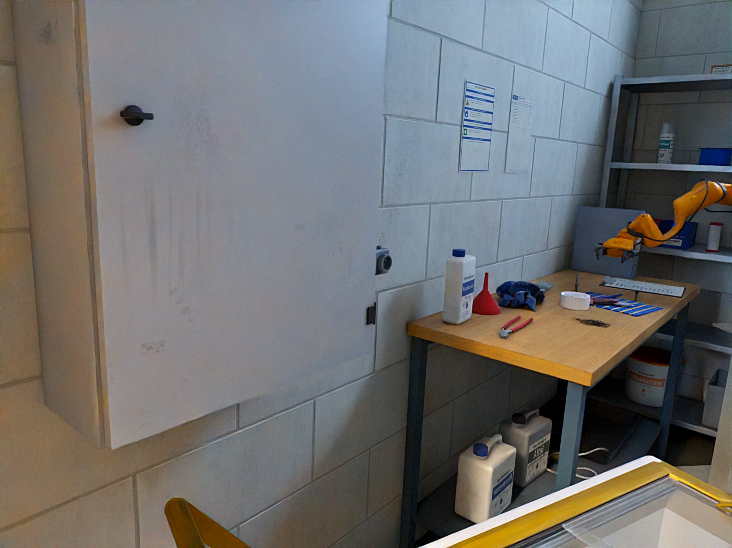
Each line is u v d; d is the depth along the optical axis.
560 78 2.343
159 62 0.745
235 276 0.901
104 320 0.744
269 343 0.983
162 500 1.140
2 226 0.838
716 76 2.529
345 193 1.073
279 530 1.434
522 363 1.486
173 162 0.784
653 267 3.161
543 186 2.389
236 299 0.910
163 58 0.748
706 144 2.915
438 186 1.750
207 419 1.196
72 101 0.706
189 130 0.795
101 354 0.762
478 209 1.976
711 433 2.731
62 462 0.967
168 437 1.127
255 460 1.327
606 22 2.651
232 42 0.826
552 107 2.327
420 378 1.760
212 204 0.845
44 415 0.931
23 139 0.831
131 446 1.066
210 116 0.818
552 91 2.301
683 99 2.957
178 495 1.169
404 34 1.498
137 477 1.086
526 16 2.019
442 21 1.623
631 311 1.957
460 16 1.691
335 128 1.023
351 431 1.606
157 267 0.791
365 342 1.201
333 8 0.971
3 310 0.857
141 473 1.093
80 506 1.006
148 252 0.777
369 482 1.722
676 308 2.115
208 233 0.848
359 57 1.042
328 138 1.013
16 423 0.898
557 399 2.865
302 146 0.967
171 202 0.792
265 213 0.928
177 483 1.162
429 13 1.568
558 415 2.627
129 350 0.779
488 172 1.981
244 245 0.905
